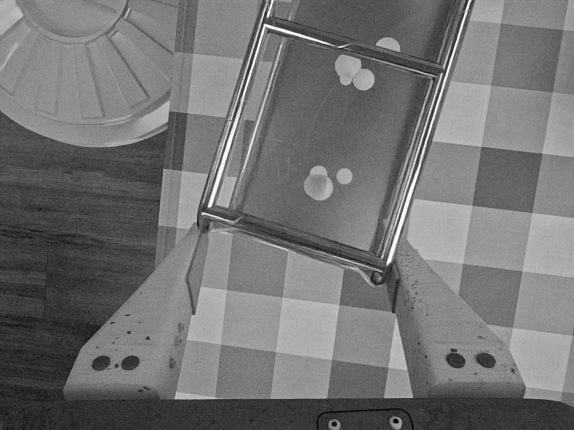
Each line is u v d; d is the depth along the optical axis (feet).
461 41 0.528
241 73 0.541
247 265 1.693
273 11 0.542
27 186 4.695
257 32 0.539
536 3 1.555
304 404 0.371
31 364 4.863
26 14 2.566
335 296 1.684
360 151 0.964
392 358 1.692
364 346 1.694
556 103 1.579
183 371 1.744
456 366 0.407
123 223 4.669
